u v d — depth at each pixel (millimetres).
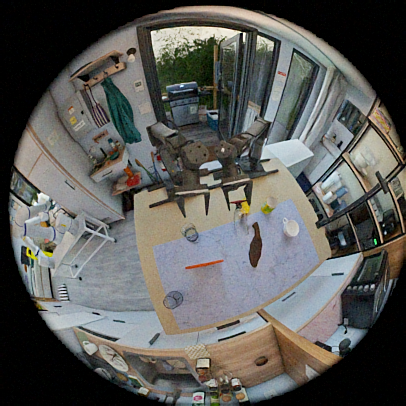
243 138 419
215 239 675
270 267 592
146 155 1321
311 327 282
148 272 582
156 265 604
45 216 443
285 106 4488
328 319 270
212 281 571
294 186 846
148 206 769
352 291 245
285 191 822
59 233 561
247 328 407
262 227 701
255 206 767
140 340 358
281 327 297
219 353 287
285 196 802
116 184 1378
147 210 756
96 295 979
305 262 583
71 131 467
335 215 515
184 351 289
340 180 753
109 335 309
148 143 1187
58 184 513
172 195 769
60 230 574
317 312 336
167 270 593
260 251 619
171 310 486
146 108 809
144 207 766
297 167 1221
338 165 762
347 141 934
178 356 266
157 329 545
